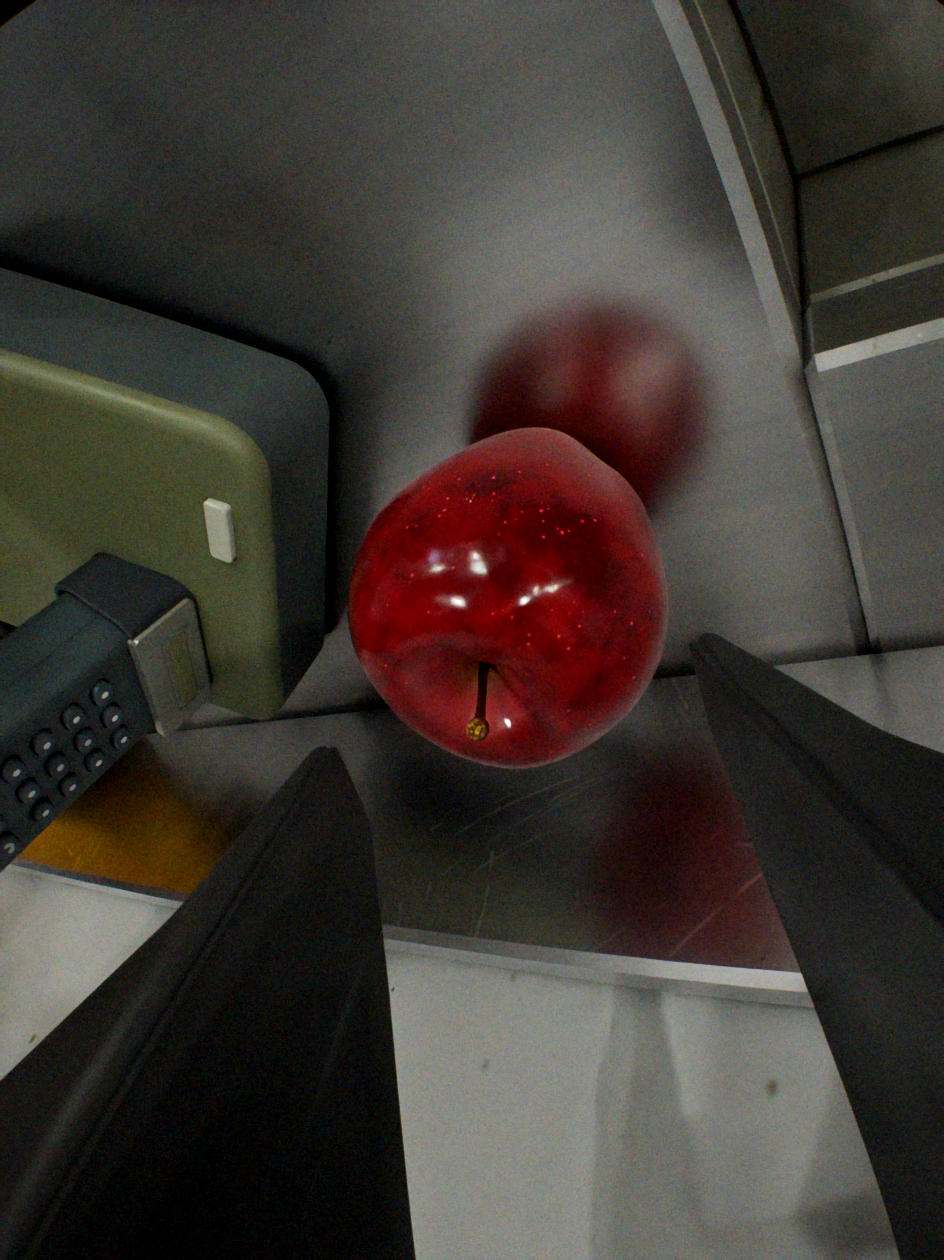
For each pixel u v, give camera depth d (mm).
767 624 198
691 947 154
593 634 127
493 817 216
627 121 121
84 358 165
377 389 184
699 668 71
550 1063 171
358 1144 58
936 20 203
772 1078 143
